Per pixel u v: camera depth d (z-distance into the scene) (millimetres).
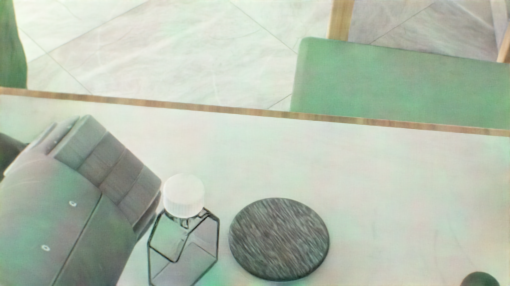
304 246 866
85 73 2260
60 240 427
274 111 982
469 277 785
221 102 2246
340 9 1951
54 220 439
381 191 929
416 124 991
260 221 878
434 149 971
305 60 1662
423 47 2436
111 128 944
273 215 884
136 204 538
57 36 2327
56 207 450
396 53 1696
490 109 1633
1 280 378
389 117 1597
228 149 943
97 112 956
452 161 963
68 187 474
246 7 2463
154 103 972
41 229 427
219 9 2447
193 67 2309
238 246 858
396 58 1688
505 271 885
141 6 2425
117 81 2255
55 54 2289
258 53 2362
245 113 977
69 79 2243
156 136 944
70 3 2405
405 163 955
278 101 2268
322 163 944
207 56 2337
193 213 761
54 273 403
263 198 909
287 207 891
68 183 477
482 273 788
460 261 887
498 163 968
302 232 875
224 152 940
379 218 908
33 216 436
